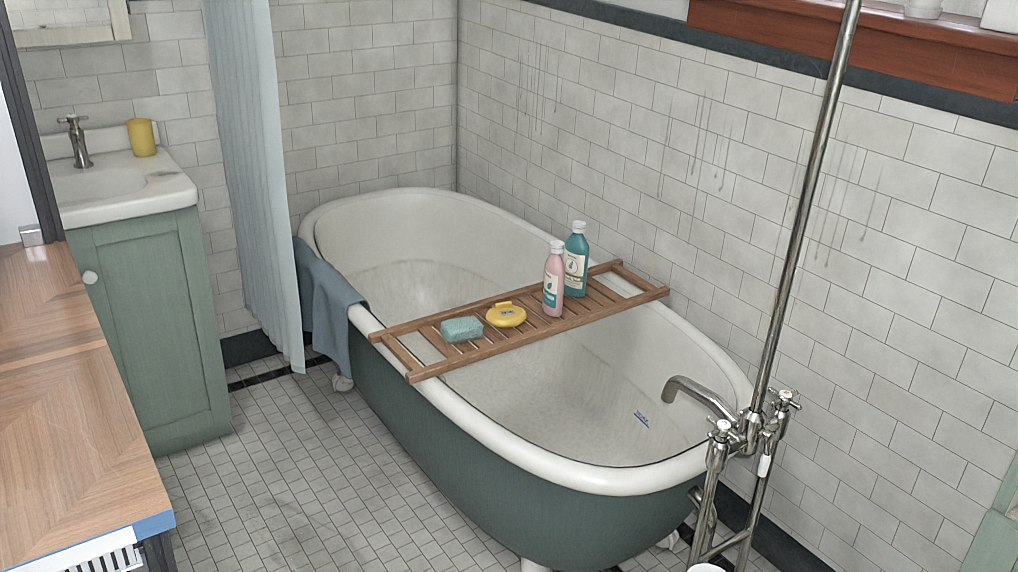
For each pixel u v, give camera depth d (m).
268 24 1.757
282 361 2.811
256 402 2.596
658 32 1.932
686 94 1.915
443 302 2.815
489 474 1.716
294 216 2.656
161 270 2.057
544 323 1.943
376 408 2.219
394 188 2.724
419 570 2.009
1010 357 1.425
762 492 1.560
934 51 1.394
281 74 2.425
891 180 1.531
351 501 2.214
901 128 1.488
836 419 1.782
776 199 1.769
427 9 2.612
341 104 2.581
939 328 1.524
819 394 1.804
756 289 1.883
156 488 1.029
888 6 1.511
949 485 1.589
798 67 1.632
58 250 1.620
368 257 2.716
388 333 1.857
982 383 1.480
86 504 0.999
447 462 1.861
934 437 1.590
